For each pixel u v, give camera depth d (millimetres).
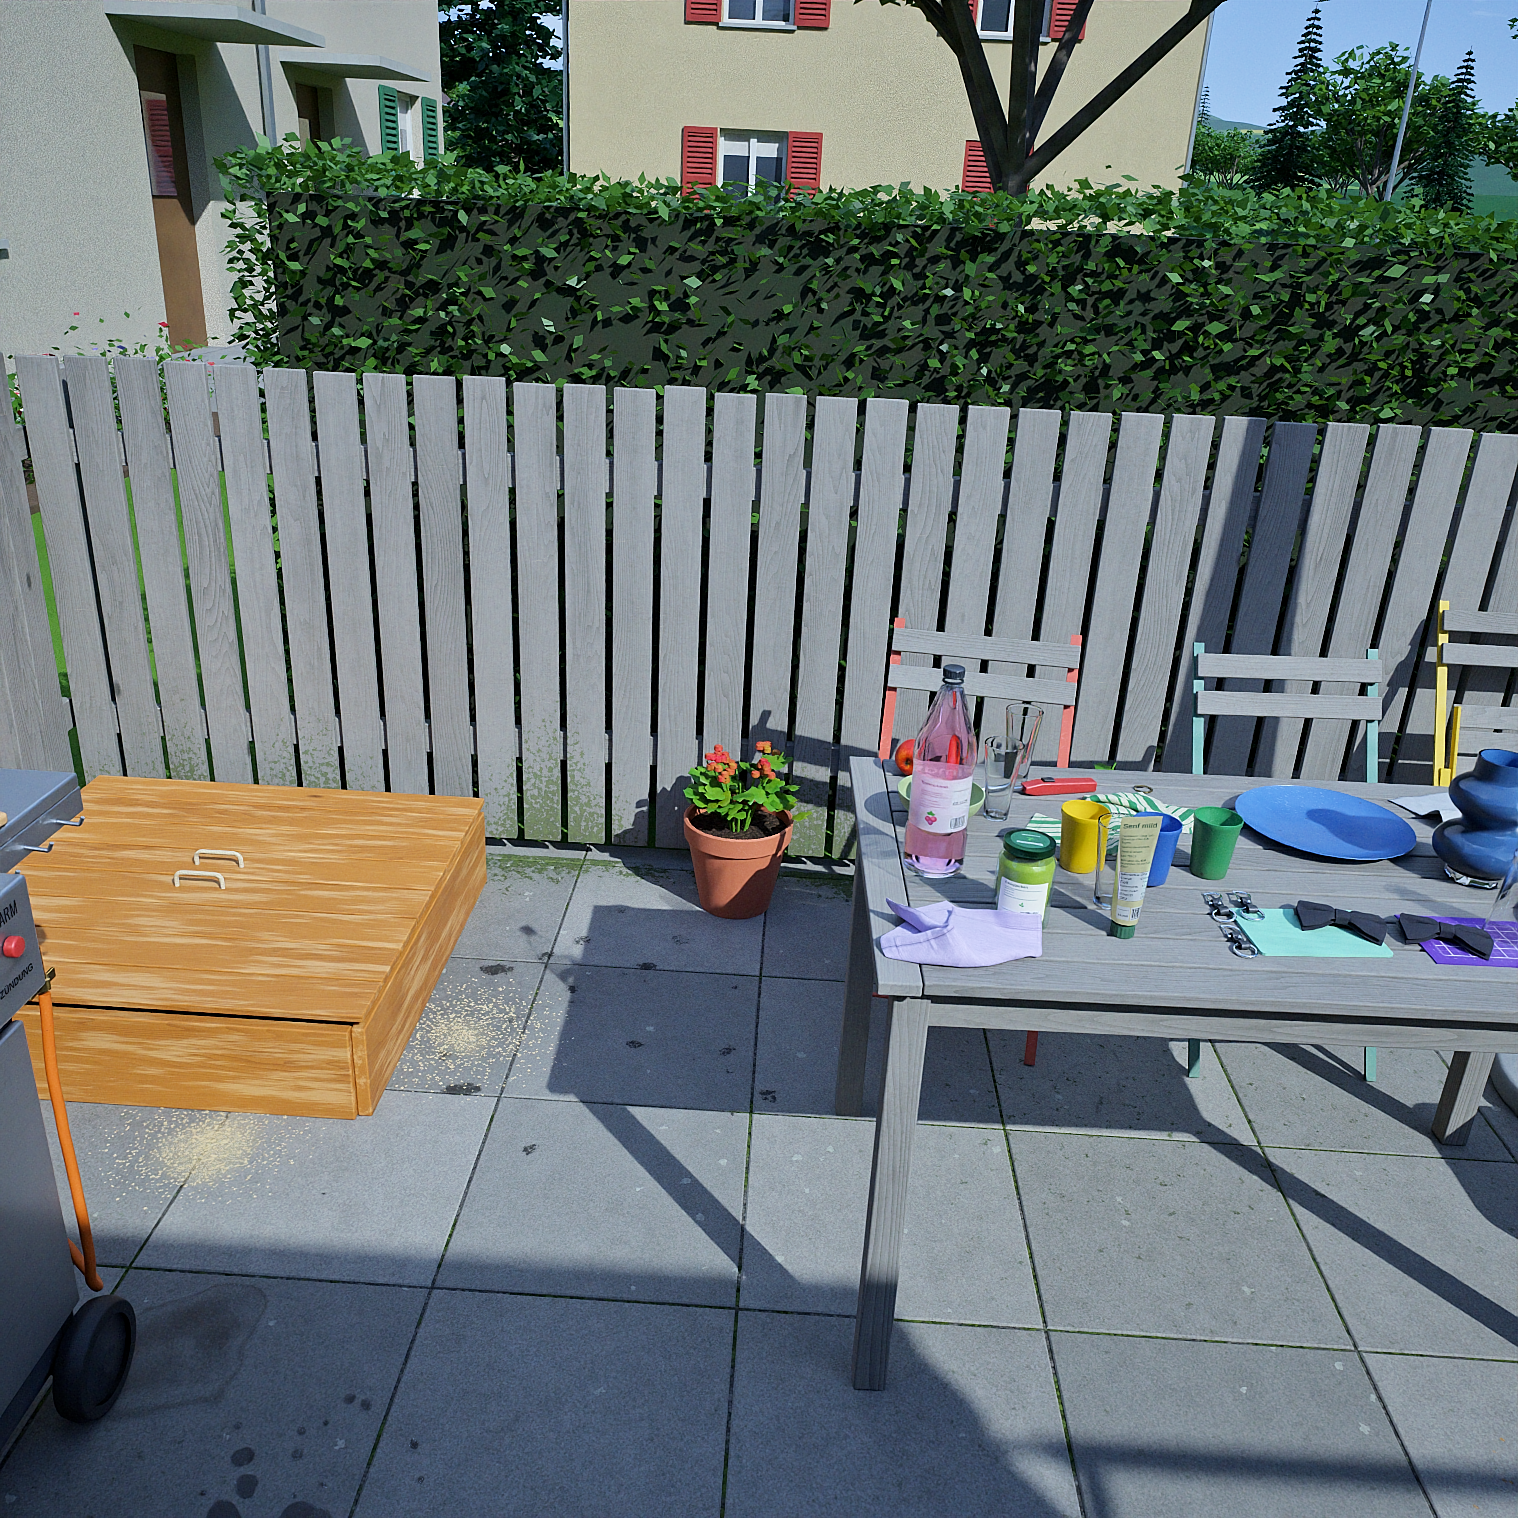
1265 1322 2153
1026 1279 2216
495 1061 2704
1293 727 3308
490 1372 1990
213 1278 2136
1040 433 3054
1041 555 3167
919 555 3178
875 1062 2760
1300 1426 1969
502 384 3060
